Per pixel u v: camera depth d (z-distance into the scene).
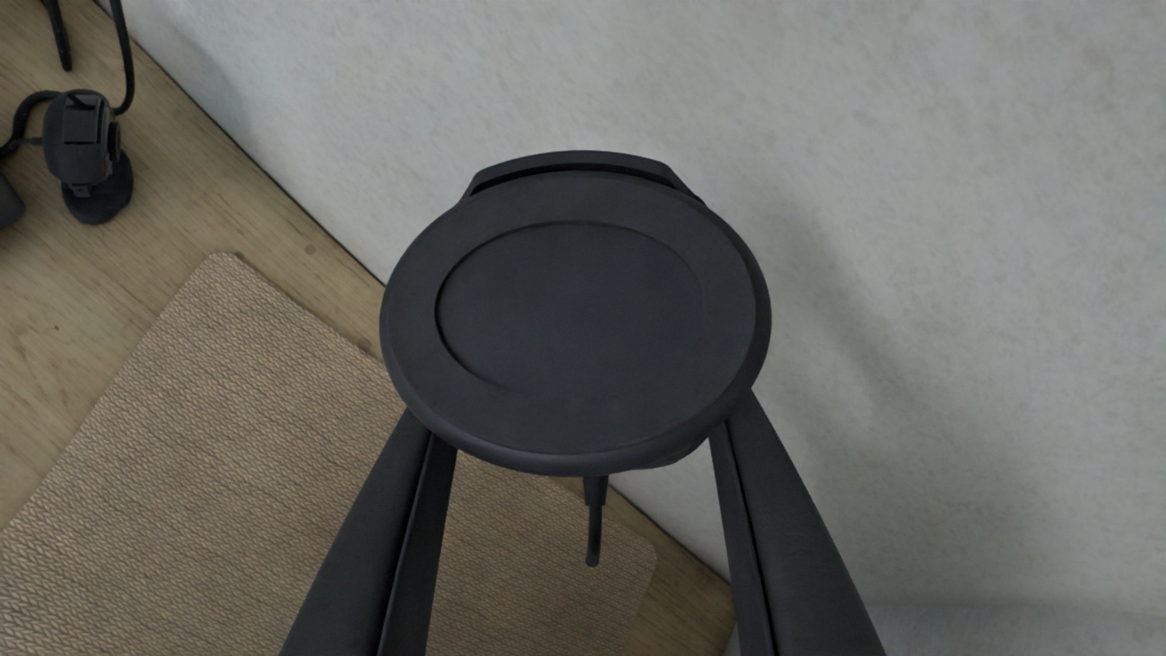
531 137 0.273
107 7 0.361
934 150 0.181
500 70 0.251
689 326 0.089
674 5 0.192
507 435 0.087
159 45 0.365
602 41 0.217
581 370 0.089
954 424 0.267
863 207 0.214
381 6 0.252
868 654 0.062
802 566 0.074
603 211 0.094
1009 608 0.356
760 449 0.092
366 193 0.375
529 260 0.094
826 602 0.069
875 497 0.345
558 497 0.487
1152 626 0.281
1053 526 0.277
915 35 0.157
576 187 0.095
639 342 0.089
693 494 0.461
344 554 0.080
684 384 0.086
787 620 0.068
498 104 0.267
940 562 0.362
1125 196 0.151
